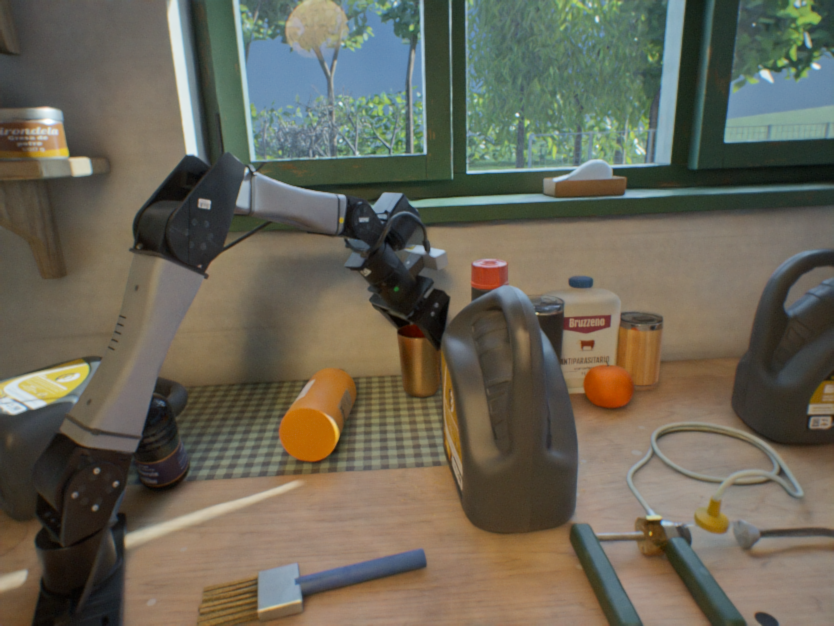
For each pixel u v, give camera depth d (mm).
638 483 684
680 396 910
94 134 905
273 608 500
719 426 789
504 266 669
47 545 519
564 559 564
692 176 1100
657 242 999
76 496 503
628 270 1010
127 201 936
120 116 900
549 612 501
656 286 1021
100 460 525
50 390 706
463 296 1009
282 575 536
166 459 680
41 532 537
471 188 1086
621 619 457
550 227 982
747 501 642
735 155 1057
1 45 833
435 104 1007
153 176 927
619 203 946
